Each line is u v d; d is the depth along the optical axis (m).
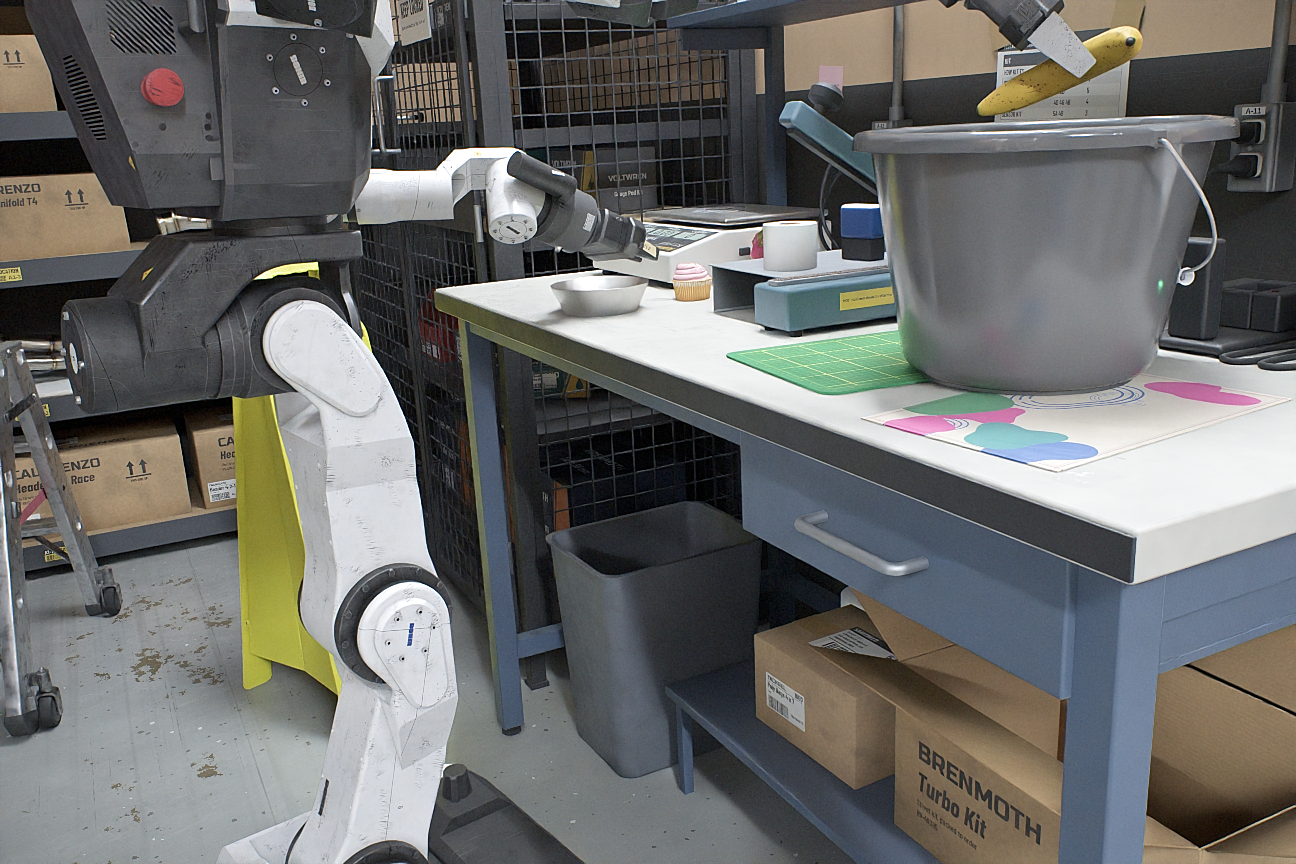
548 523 2.608
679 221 2.098
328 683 2.257
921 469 0.881
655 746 2.053
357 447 1.198
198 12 0.964
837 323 1.410
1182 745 1.437
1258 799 1.347
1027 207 0.953
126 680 2.549
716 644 2.061
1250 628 0.899
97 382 1.048
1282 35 1.321
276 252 1.117
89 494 3.234
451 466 3.291
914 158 1.001
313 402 1.159
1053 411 0.985
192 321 1.080
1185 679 1.415
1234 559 0.821
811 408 1.047
